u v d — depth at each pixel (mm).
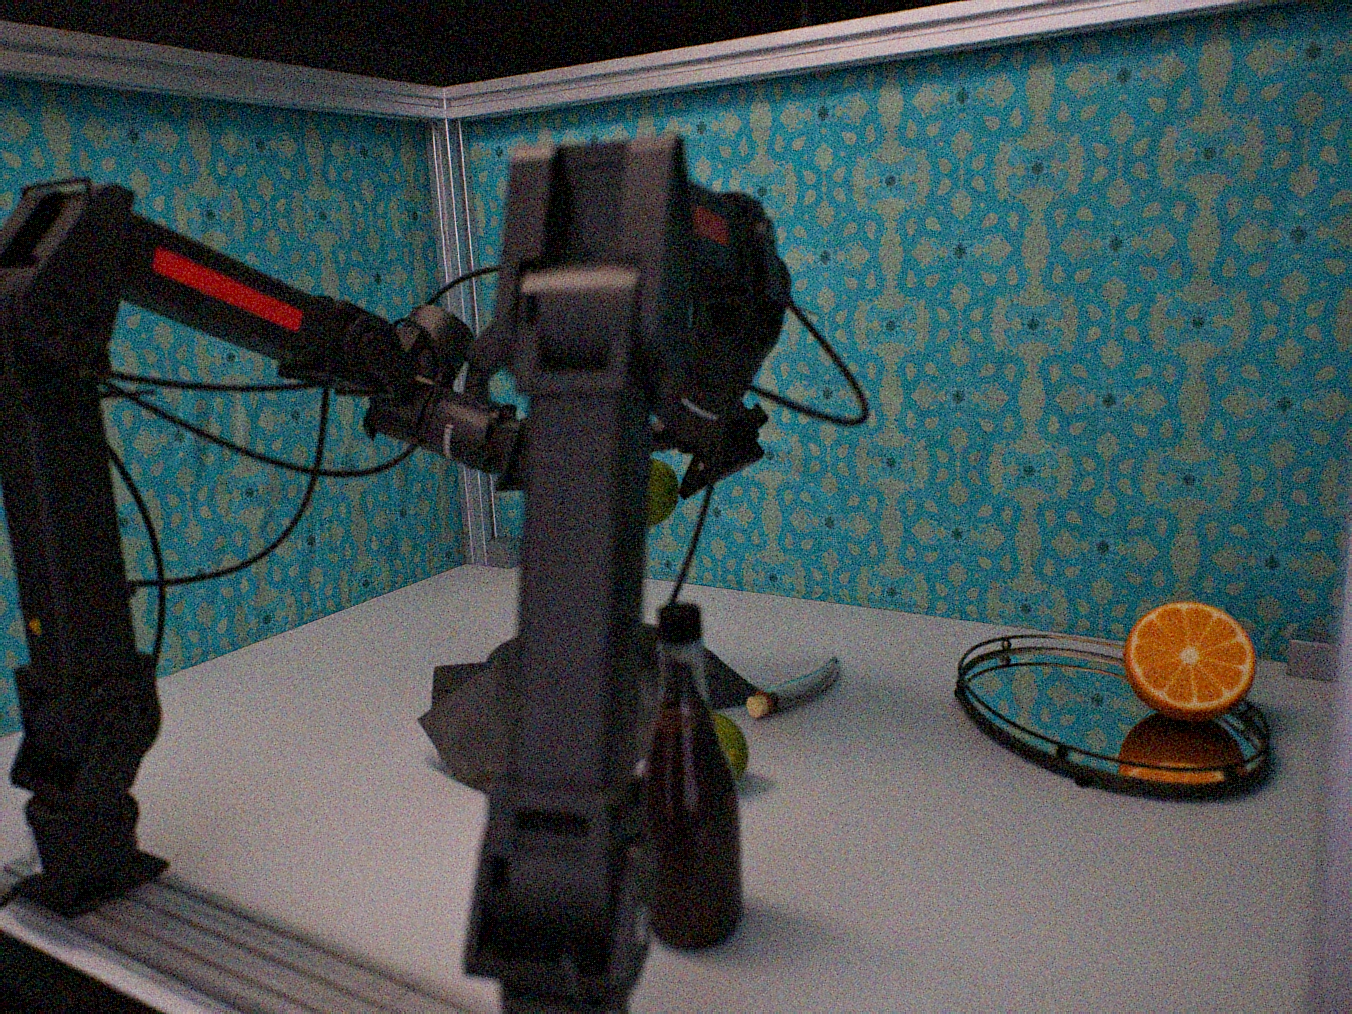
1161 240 1046
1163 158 1031
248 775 937
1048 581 1174
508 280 535
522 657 519
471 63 6084
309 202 1293
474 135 1447
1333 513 1021
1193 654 905
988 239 1130
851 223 1203
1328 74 952
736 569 1378
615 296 514
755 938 680
